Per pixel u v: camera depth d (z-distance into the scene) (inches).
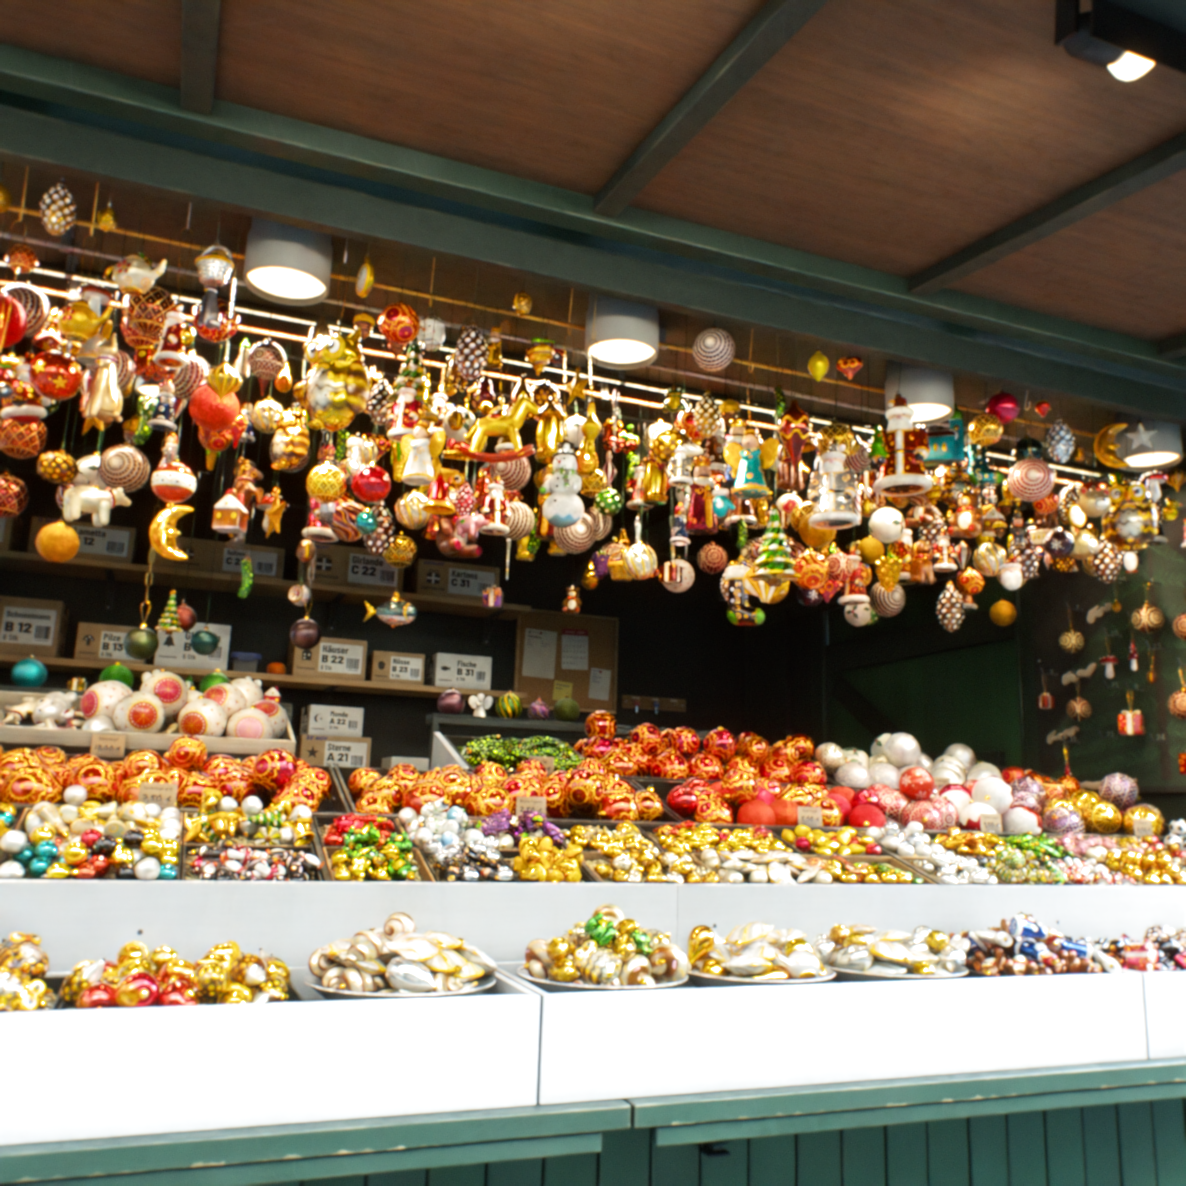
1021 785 91.98
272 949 50.35
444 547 75.97
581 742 87.82
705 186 57.42
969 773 99.12
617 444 83.36
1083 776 107.62
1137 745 102.04
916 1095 49.56
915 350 71.81
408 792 66.42
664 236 61.08
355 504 70.37
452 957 45.73
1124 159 51.67
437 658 146.14
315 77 49.75
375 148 55.06
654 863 61.40
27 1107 37.15
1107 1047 55.43
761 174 55.69
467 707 155.08
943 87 46.91
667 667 168.58
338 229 57.86
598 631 164.73
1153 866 75.61
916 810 80.00
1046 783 93.89
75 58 49.64
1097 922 69.50
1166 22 40.08
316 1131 39.65
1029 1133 64.33
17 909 46.72
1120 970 57.33
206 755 66.33
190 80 49.01
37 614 128.15
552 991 47.94
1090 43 39.89
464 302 69.10
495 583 150.80
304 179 57.45
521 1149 42.57
